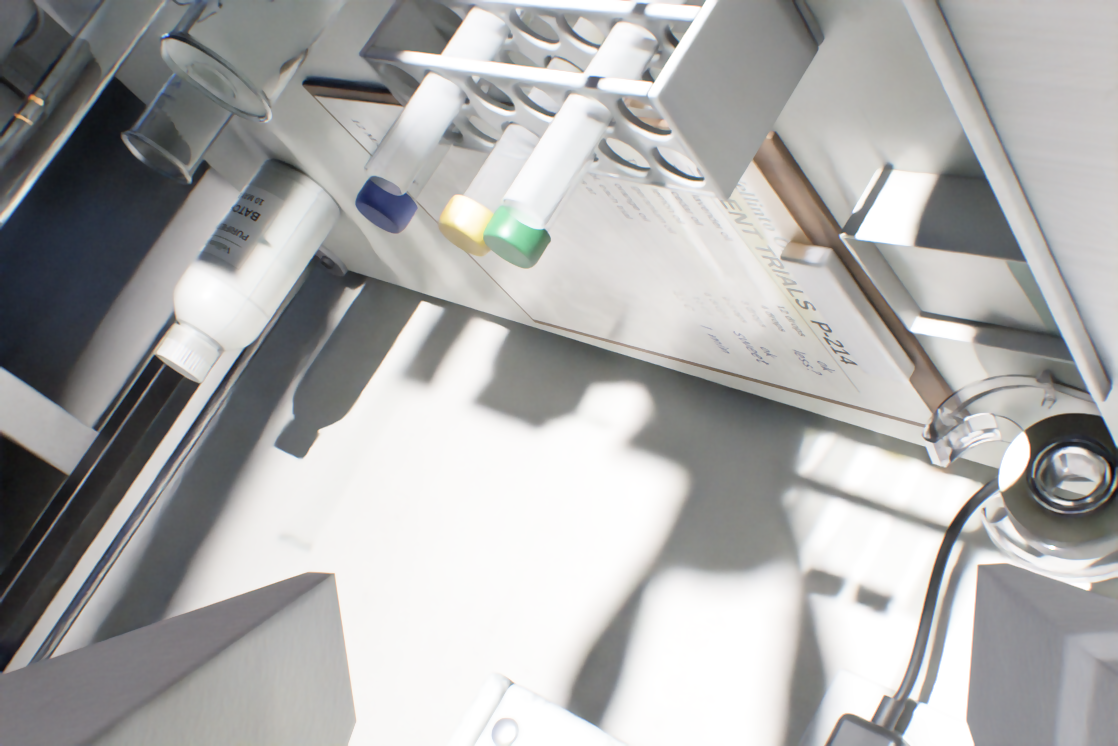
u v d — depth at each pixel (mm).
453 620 872
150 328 1210
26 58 1299
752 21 438
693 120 430
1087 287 389
